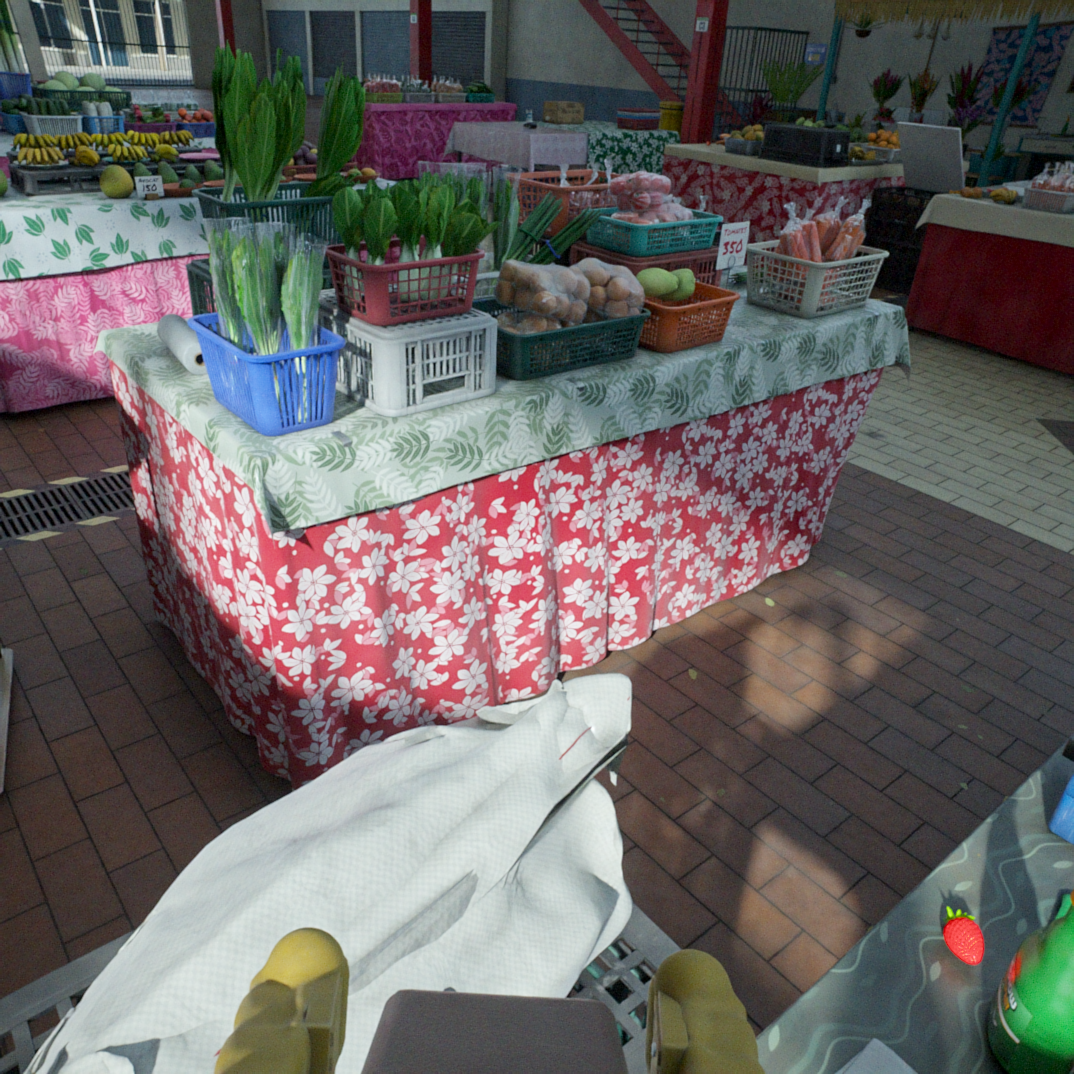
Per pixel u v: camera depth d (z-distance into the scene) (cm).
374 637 193.4
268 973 20.3
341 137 210.4
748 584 288.7
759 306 273.7
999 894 83.0
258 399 163.6
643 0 1459.7
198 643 233.0
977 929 76.2
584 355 211.6
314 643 184.9
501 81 1958.9
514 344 198.0
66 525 312.1
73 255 375.9
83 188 413.8
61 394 397.7
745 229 244.5
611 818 78.3
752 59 1334.4
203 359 197.4
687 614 272.9
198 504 195.6
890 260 687.2
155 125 596.2
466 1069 9.8
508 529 207.4
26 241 363.4
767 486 272.9
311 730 192.1
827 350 262.7
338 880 56.7
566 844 75.9
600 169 920.2
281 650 180.9
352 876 57.3
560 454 209.8
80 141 429.7
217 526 189.9
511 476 201.2
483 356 189.5
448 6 1976.8
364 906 56.8
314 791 74.8
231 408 176.8
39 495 330.8
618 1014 77.8
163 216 394.0
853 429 297.7
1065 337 513.6
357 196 172.6
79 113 581.2
